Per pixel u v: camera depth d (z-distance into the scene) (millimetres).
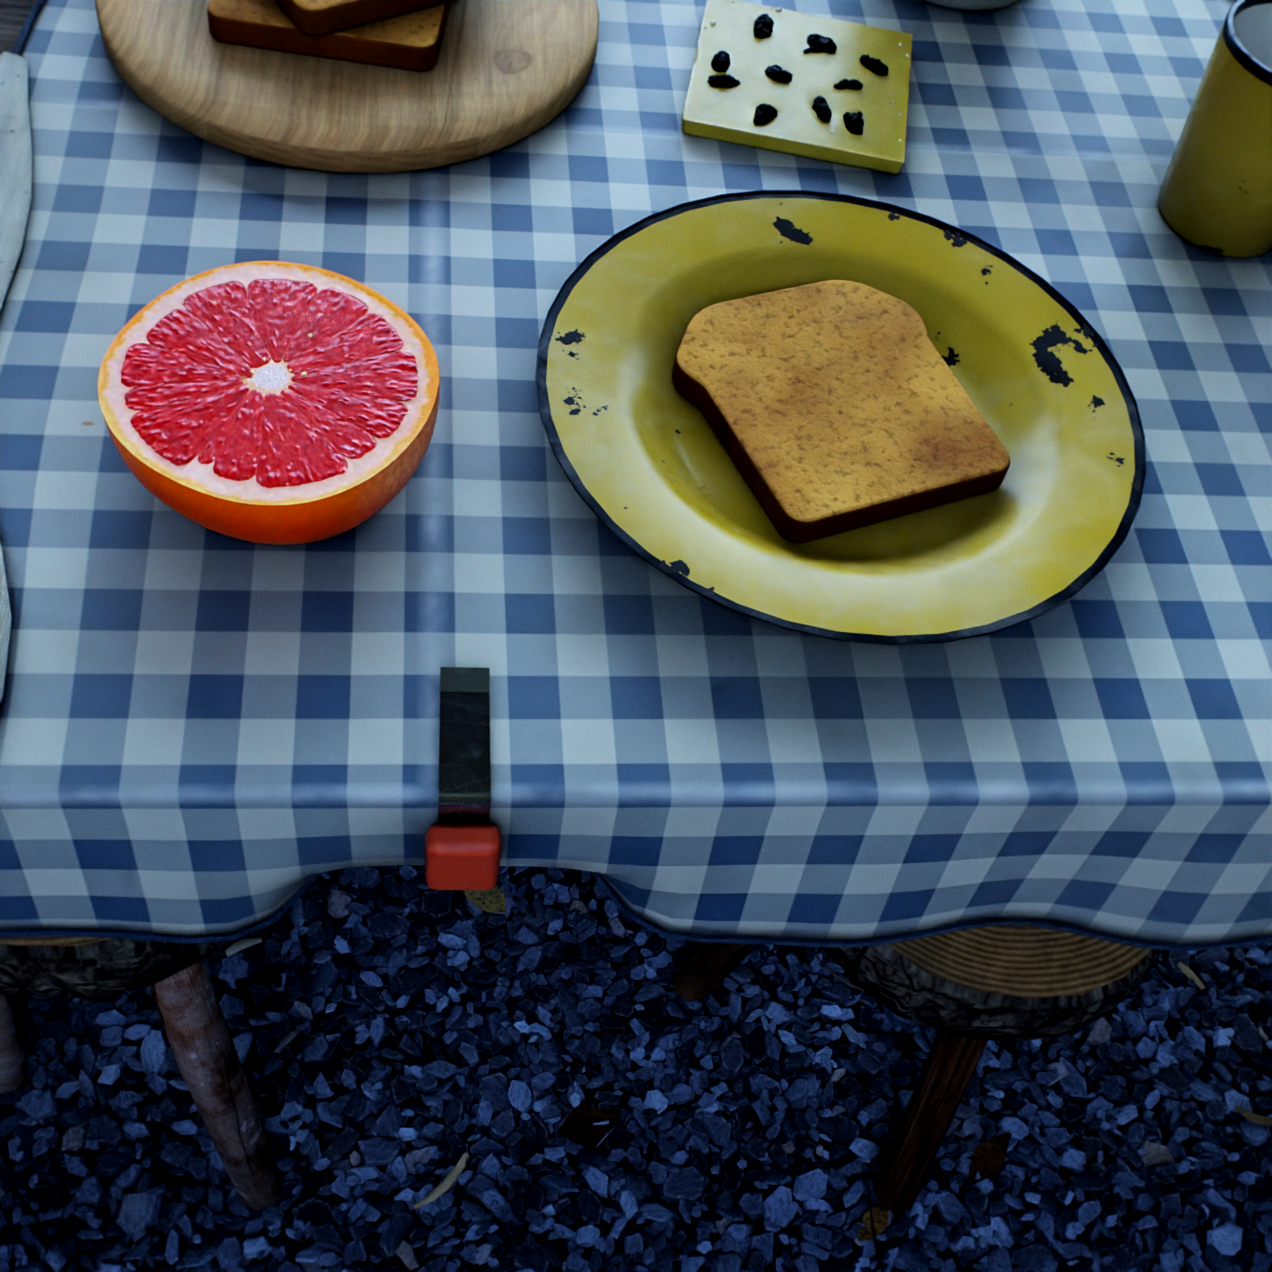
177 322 517
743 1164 1175
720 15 721
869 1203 1166
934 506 556
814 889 533
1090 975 856
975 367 603
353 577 519
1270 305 658
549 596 524
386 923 1258
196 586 510
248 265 537
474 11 683
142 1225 1100
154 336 512
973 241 626
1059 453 566
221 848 488
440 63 658
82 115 640
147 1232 1096
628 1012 1232
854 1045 1241
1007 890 554
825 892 534
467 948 1256
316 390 507
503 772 482
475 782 476
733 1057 1223
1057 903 564
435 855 476
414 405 508
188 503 486
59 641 491
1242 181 638
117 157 628
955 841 517
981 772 503
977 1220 1175
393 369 516
